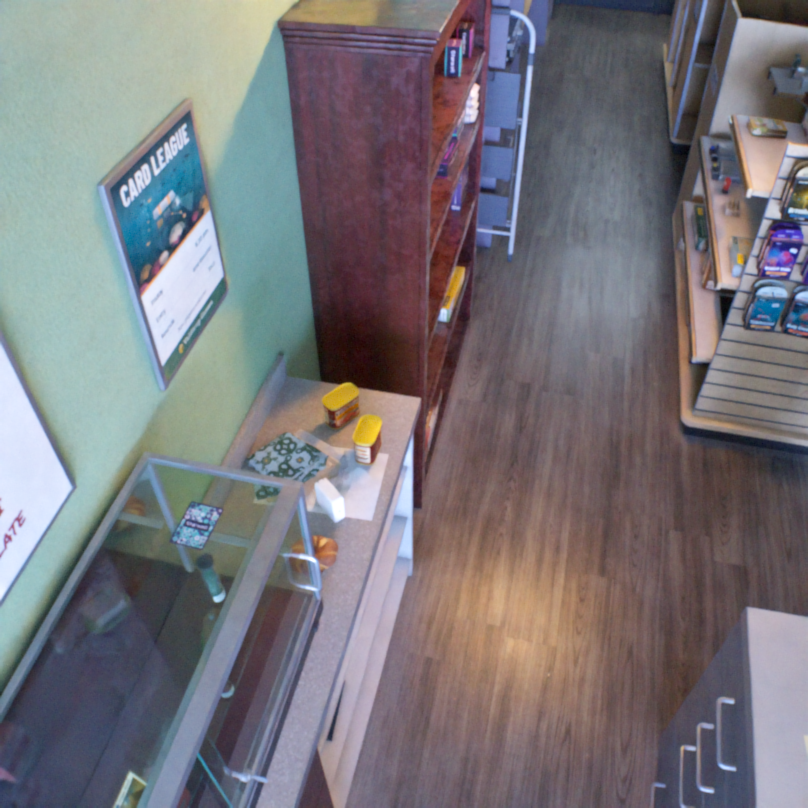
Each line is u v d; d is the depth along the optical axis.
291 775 1.383
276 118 1.793
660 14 7.057
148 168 1.252
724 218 2.964
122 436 1.343
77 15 1.007
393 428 2.003
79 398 1.191
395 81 1.752
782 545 2.793
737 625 1.666
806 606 2.609
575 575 2.717
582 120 5.312
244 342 1.841
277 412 2.045
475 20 2.631
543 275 3.987
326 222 2.086
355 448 1.879
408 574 2.712
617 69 6.009
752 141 2.632
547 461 3.093
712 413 3.071
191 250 1.461
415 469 2.763
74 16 1.001
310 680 1.517
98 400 1.247
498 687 2.424
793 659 1.534
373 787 2.203
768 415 3.006
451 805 2.165
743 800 1.400
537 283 3.937
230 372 1.786
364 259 2.147
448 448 3.144
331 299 2.281
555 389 3.386
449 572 2.730
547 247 4.171
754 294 2.583
